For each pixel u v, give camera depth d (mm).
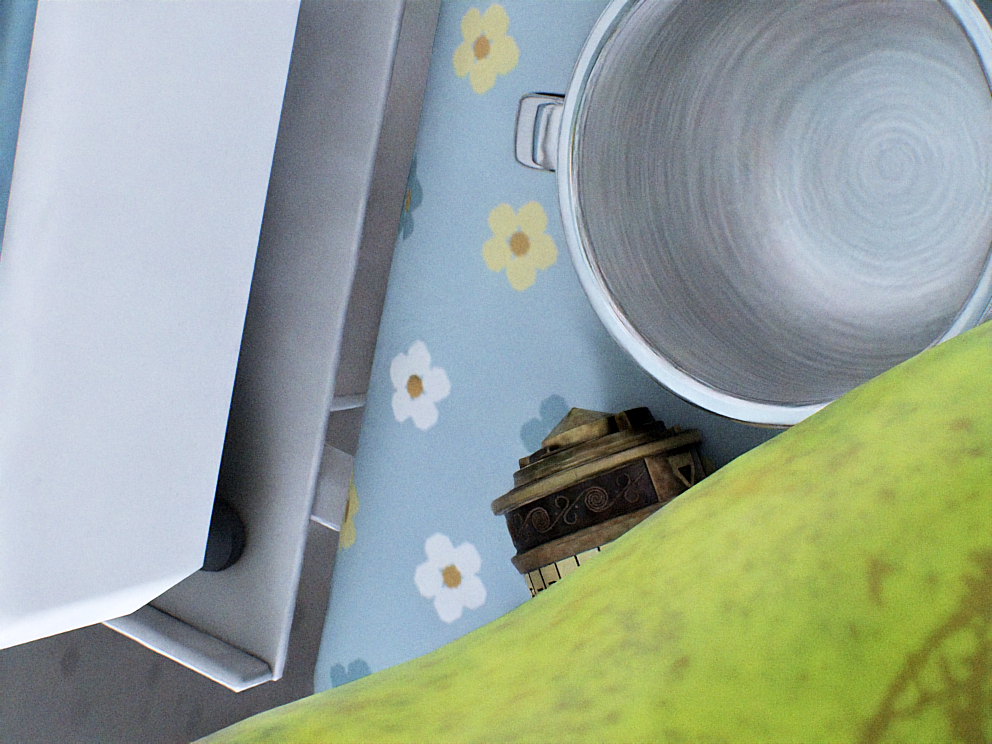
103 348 486
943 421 99
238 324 525
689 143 449
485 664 99
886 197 440
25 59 446
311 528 1171
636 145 435
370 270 1143
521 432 500
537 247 492
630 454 437
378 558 529
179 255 498
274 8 500
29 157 462
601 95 418
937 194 434
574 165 417
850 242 446
